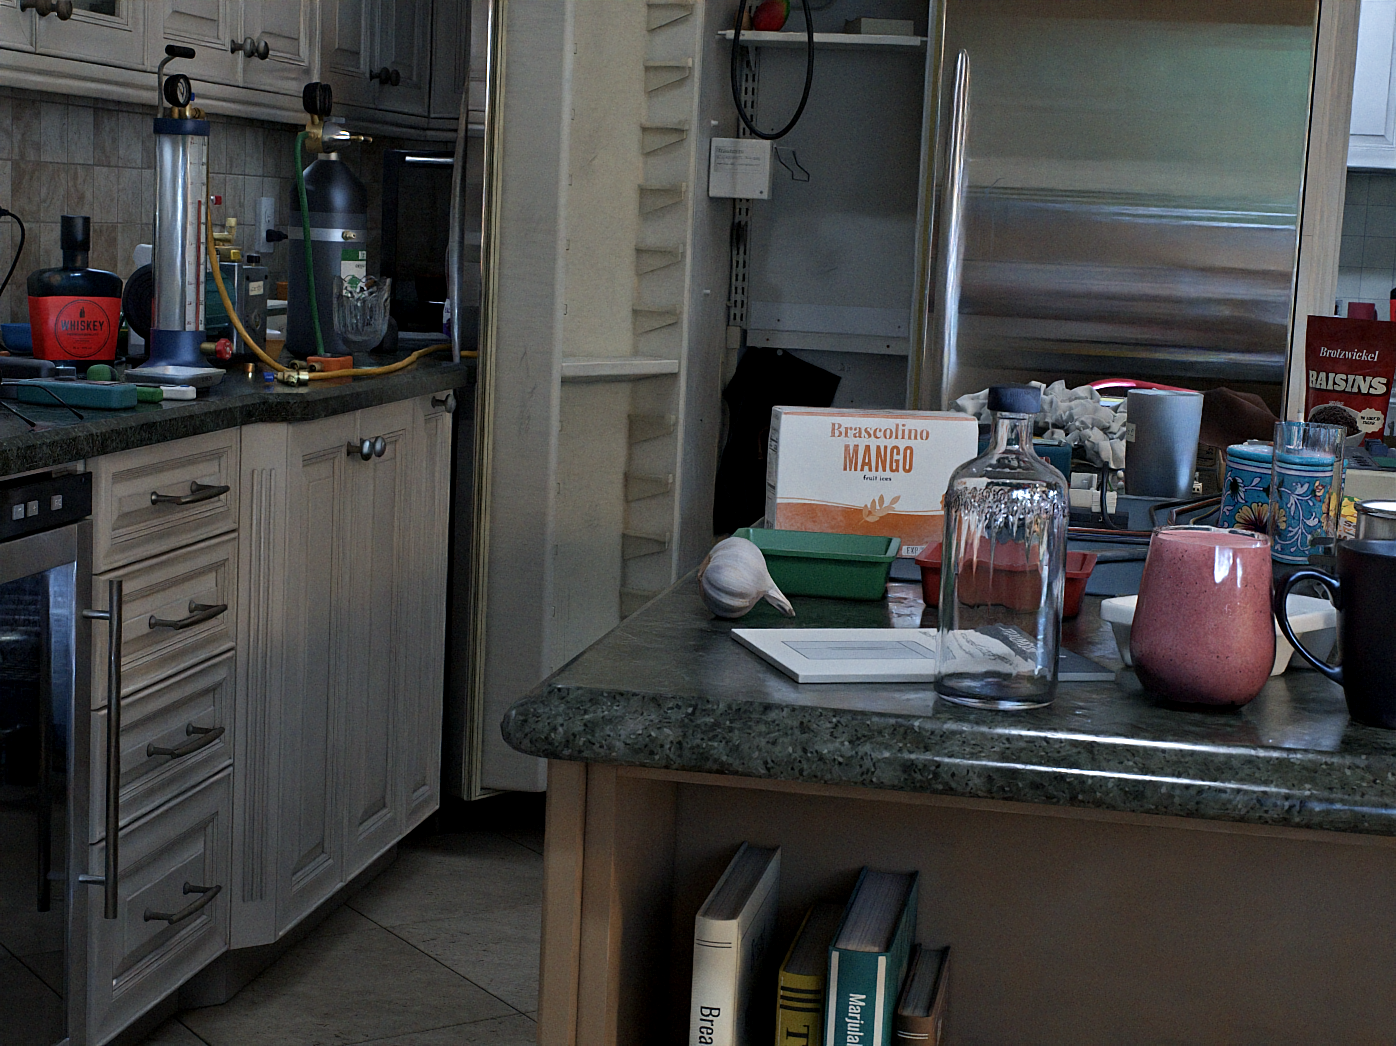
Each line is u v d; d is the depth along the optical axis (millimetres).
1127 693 1430
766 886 1536
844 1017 1407
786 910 1603
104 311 3453
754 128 4455
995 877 1572
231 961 3451
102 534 2849
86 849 2866
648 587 4444
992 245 4376
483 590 4161
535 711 1363
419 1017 3418
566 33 4009
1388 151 7164
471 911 3940
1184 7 4258
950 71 4351
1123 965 1564
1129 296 4341
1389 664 1347
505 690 4191
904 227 4903
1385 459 2229
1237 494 1953
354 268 3976
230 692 3310
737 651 1506
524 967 3663
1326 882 1531
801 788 1380
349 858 3731
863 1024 1406
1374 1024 1537
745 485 5102
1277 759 1296
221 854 3327
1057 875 1564
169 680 3087
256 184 4914
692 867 1612
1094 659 1538
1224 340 4318
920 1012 1456
